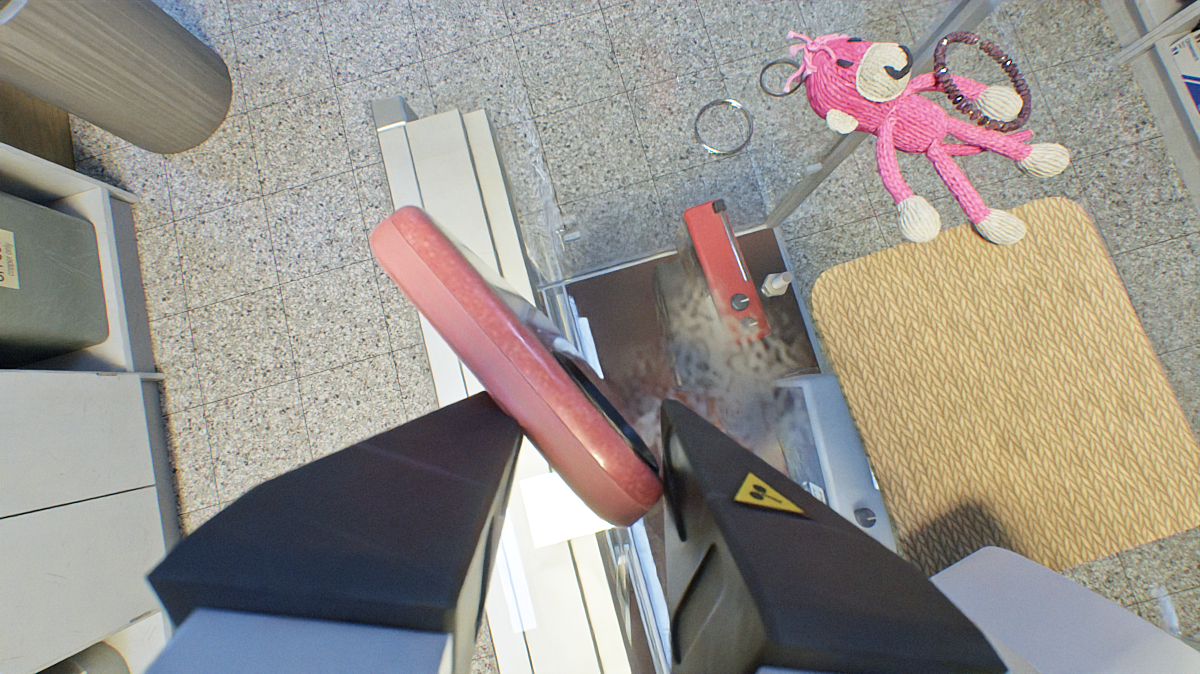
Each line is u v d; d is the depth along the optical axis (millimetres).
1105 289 221
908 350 222
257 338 1232
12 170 1068
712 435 82
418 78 1299
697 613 59
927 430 217
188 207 1285
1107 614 138
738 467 71
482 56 1298
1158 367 216
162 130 1214
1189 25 1089
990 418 217
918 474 215
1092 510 210
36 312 1004
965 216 1184
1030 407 216
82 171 1313
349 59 1316
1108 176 1180
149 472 1105
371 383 1204
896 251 228
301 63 1321
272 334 1231
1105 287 221
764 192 1216
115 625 956
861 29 1257
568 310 735
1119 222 1165
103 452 1022
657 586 680
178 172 1299
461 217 252
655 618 675
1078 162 1188
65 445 957
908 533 212
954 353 221
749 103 1246
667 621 674
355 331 1222
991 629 151
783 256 730
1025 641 143
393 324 1219
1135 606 1062
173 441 1210
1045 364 218
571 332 786
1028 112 225
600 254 1216
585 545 235
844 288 227
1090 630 136
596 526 245
